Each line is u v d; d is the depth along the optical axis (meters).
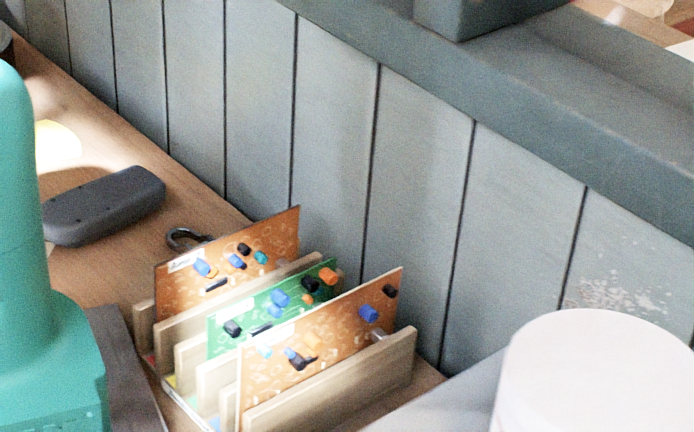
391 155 0.874
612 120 0.692
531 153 0.753
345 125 0.907
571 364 0.568
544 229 0.769
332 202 0.961
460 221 0.840
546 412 0.541
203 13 1.015
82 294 0.933
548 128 0.721
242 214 1.031
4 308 0.696
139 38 1.127
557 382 0.557
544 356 0.572
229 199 1.100
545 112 0.718
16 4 1.334
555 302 0.789
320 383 0.785
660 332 0.589
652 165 0.666
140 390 0.832
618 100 0.711
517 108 0.736
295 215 0.879
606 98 0.712
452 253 0.860
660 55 0.760
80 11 1.209
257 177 1.044
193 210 1.031
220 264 0.854
